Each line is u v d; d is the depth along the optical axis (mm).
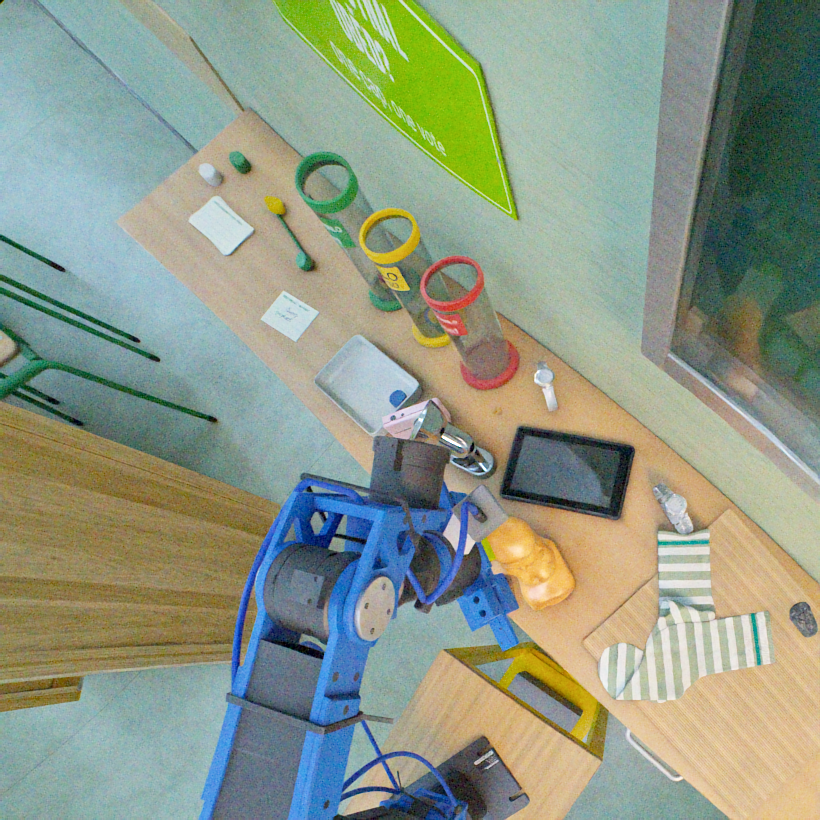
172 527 1037
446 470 677
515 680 1191
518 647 1152
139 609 918
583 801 1402
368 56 387
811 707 636
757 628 645
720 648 643
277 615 236
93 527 869
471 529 365
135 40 1014
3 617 728
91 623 828
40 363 1121
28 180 1634
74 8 1251
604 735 830
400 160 499
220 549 1185
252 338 707
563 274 473
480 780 647
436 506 335
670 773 713
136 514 955
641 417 669
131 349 1483
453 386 690
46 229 1616
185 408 1418
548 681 1290
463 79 320
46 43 1686
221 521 1206
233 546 1240
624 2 212
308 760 222
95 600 843
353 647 253
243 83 694
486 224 486
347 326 706
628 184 298
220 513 1207
